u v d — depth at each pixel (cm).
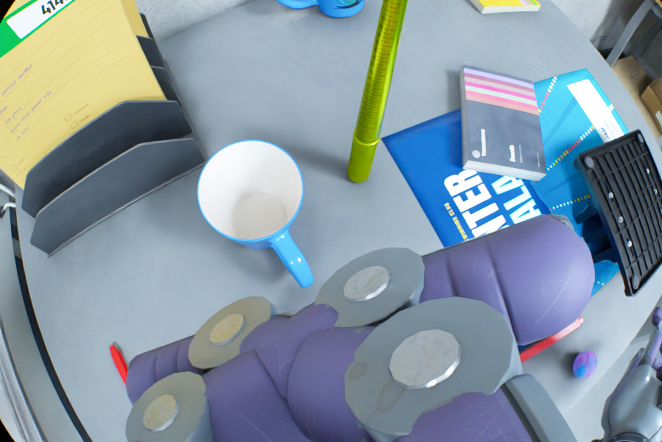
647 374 20.8
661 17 83.5
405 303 5.7
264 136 47.7
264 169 39.5
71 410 49.6
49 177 36.4
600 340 41.7
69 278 41.2
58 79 28.5
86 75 31.4
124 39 30.9
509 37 55.4
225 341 6.9
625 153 42.7
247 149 35.8
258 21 53.6
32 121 29.9
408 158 47.6
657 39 127.9
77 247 42.4
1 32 17.6
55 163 35.4
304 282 36.3
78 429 47.0
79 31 25.3
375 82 28.5
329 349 5.4
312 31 53.2
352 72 51.1
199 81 49.9
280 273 42.9
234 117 48.4
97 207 40.6
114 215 43.9
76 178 40.3
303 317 6.4
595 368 37.6
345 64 51.5
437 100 50.4
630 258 38.0
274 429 5.4
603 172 41.3
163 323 40.6
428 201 46.1
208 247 43.4
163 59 51.1
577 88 53.3
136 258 42.6
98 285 41.3
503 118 47.3
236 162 37.2
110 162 35.7
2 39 18.1
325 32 53.2
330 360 5.2
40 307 39.6
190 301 41.5
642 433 17.4
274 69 50.8
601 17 119.1
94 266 41.9
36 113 29.6
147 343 39.8
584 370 37.5
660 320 26.9
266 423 5.4
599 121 51.8
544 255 5.2
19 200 43.7
